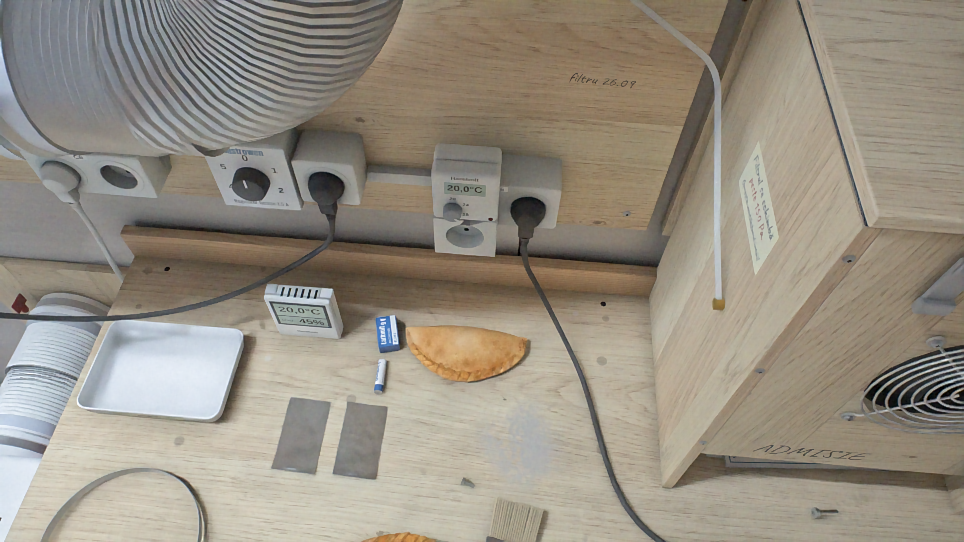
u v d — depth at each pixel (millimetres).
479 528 751
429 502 766
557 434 814
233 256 927
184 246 917
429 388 844
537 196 720
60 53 434
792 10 510
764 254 526
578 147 721
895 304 445
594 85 653
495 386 847
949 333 469
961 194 380
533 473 787
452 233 733
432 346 858
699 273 697
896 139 404
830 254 421
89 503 757
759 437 641
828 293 441
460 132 718
